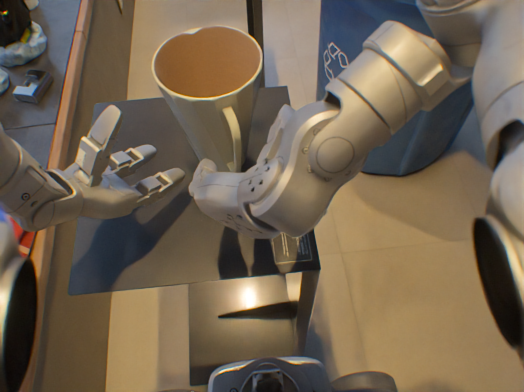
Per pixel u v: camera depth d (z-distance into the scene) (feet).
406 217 4.742
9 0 3.605
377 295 4.292
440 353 3.977
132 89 5.941
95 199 1.663
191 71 2.070
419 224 4.691
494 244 0.599
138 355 4.070
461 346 4.001
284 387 1.378
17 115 3.675
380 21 3.354
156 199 1.968
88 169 1.619
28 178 1.333
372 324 4.144
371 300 4.268
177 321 4.228
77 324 3.476
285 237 2.087
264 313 4.207
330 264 4.483
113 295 4.392
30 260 0.635
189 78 2.080
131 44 6.445
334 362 3.975
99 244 2.105
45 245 3.027
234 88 2.138
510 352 3.951
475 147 5.211
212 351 4.039
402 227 4.679
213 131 1.914
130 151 2.057
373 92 0.973
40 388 2.767
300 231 1.088
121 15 6.008
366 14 3.387
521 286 0.530
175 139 2.437
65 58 4.039
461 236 4.597
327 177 1.042
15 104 3.746
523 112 0.660
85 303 3.691
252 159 2.344
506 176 0.578
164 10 6.854
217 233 2.113
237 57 2.011
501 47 0.756
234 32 1.934
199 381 3.904
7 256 0.579
